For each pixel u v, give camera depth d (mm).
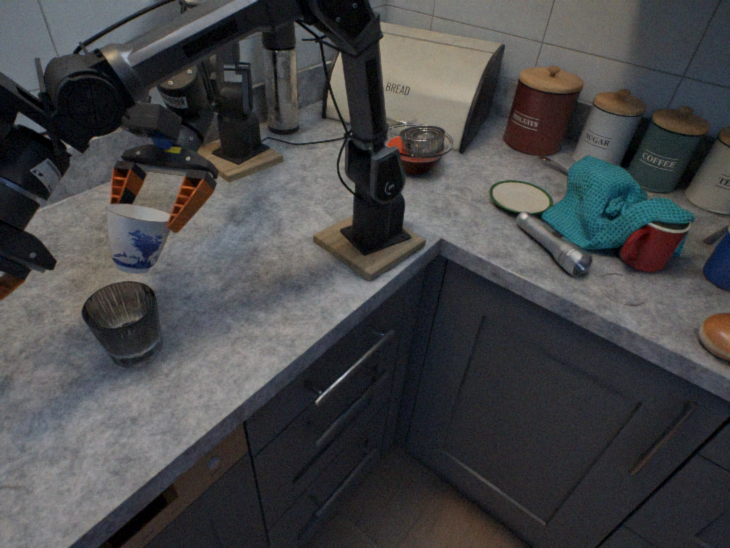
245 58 1083
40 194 458
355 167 742
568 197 932
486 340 963
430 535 1341
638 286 796
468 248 851
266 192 956
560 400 914
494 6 1189
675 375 728
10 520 476
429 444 1288
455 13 1259
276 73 1053
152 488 525
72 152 870
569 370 864
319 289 751
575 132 1200
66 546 461
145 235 611
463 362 1031
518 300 851
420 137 993
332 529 1340
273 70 1050
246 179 990
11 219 444
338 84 1184
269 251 816
